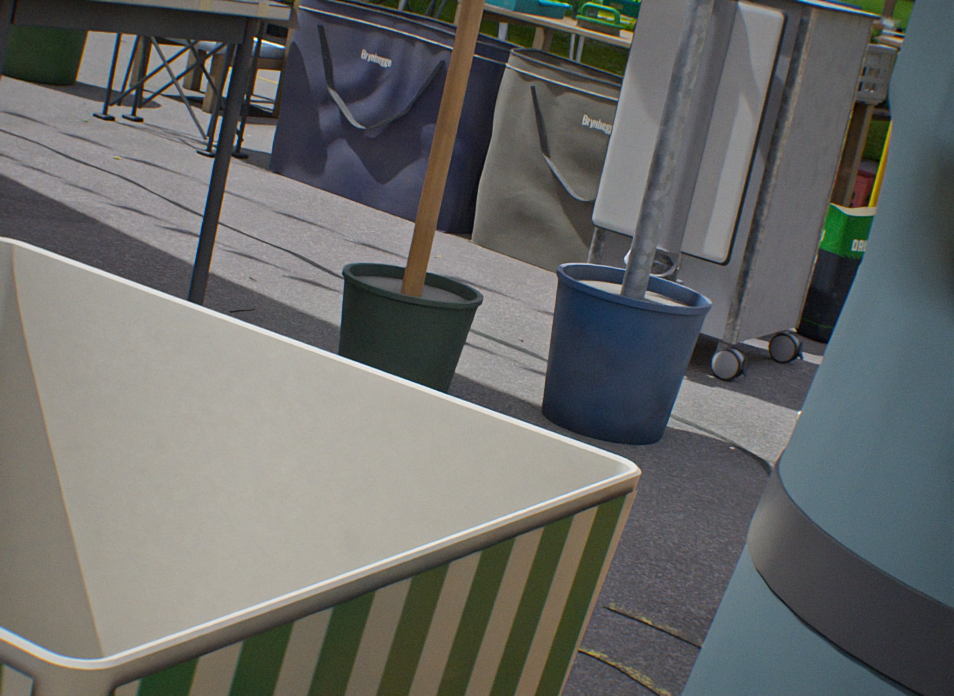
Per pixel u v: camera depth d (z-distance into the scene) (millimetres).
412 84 5654
